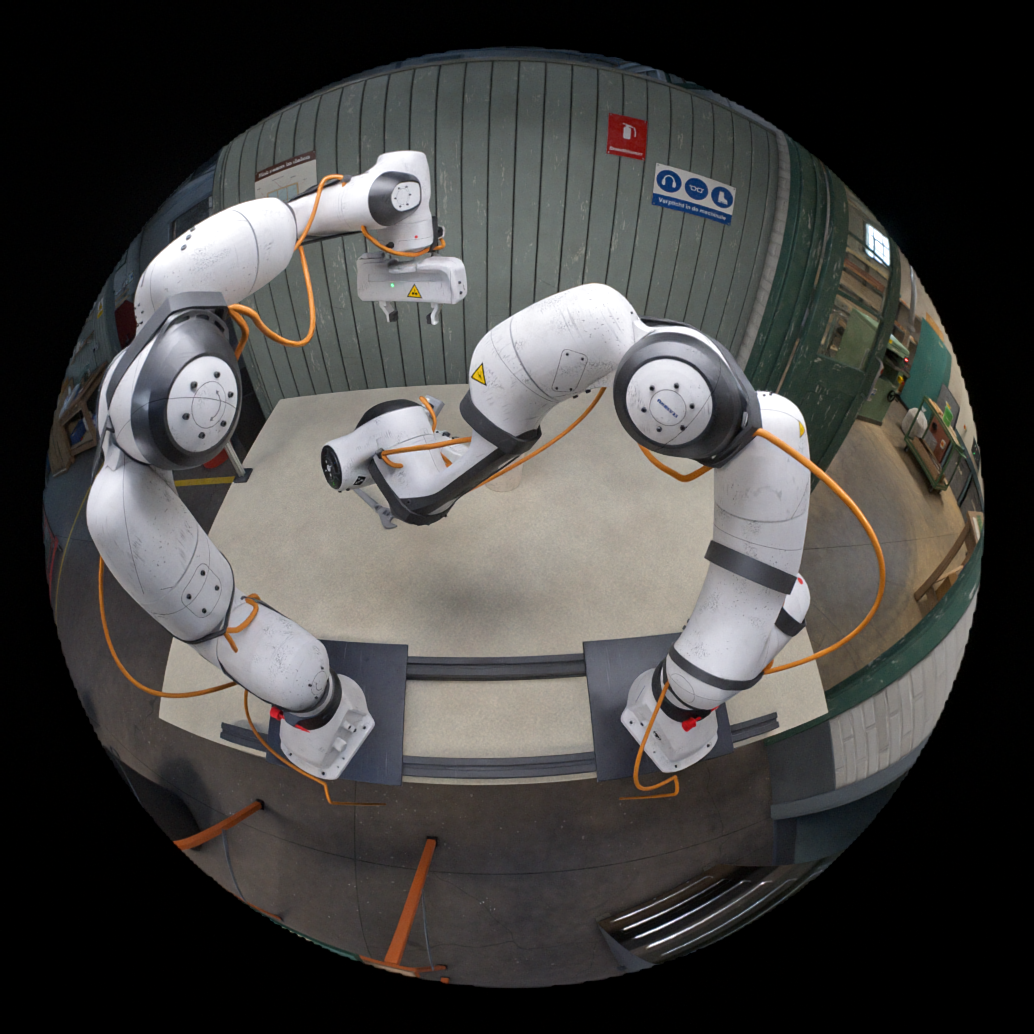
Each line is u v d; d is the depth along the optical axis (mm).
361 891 885
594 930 803
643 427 300
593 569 960
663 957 314
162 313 170
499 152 971
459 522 1040
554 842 1098
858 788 612
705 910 566
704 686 378
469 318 1531
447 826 1129
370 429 529
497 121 856
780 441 271
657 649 779
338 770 586
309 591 888
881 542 2009
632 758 633
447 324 1546
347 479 549
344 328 1511
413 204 419
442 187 1076
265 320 1410
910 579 1787
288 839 980
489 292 1441
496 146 949
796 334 1304
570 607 894
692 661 393
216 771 1096
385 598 891
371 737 645
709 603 406
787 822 1001
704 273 1326
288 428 1294
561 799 1214
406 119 807
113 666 1240
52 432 1673
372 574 930
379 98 682
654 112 755
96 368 2133
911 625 1551
